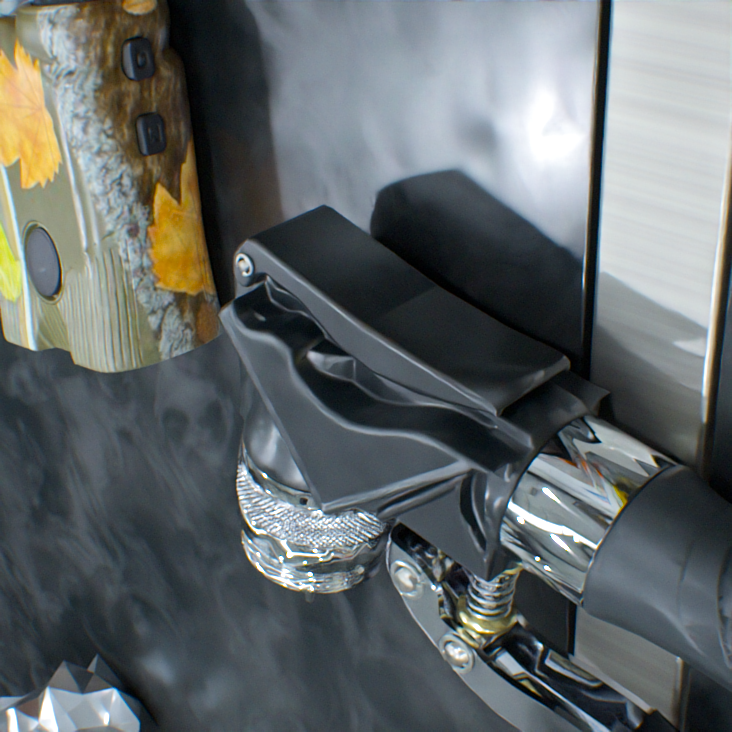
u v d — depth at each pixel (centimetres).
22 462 51.7
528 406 28.8
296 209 35.7
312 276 30.7
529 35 28.6
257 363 31.5
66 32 34.0
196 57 36.4
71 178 35.4
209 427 42.0
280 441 32.5
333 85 33.1
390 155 32.6
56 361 47.3
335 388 30.9
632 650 32.5
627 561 26.7
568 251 29.8
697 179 26.9
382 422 29.7
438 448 28.4
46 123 35.2
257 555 35.1
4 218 38.5
